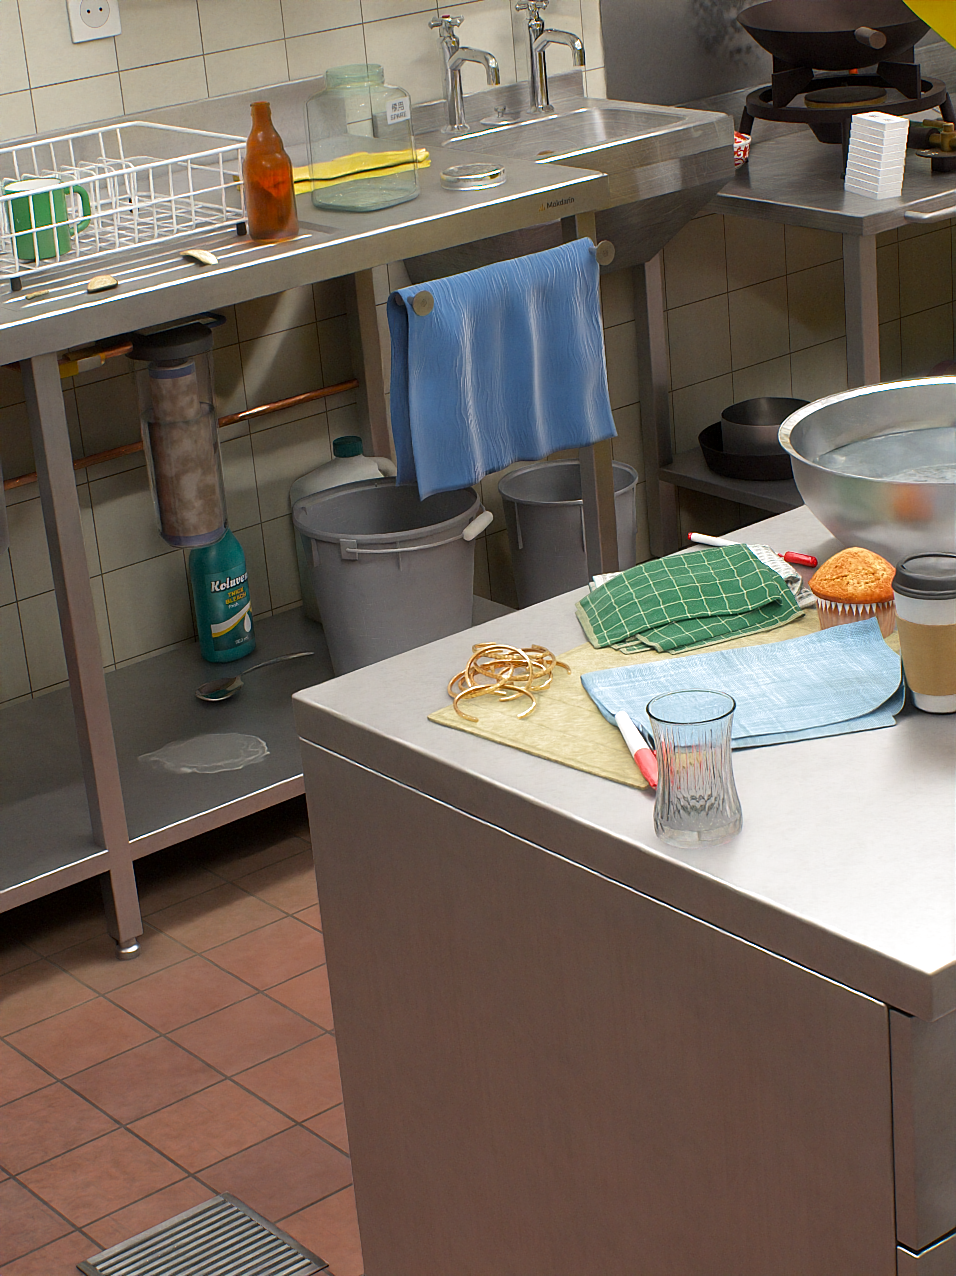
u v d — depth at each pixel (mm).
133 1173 3027
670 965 1727
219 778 3645
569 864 1786
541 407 3701
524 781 1827
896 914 1595
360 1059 2102
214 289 3330
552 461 4552
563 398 3715
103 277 3344
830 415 2253
